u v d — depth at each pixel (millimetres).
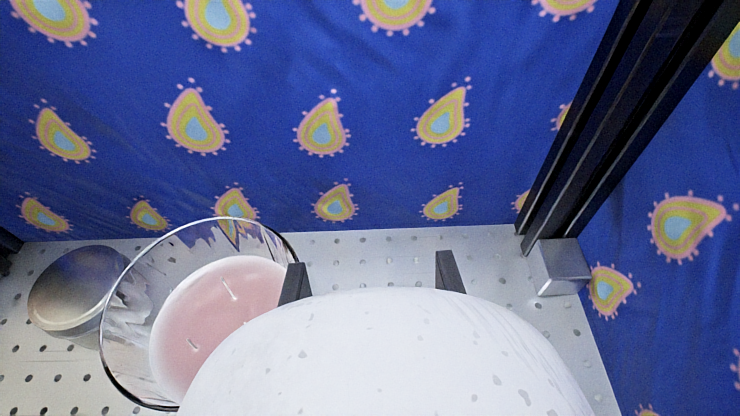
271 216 365
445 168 314
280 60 231
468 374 51
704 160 199
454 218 374
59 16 205
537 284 335
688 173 210
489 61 234
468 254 366
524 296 338
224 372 58
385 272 358
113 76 237
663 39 182
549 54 231
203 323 272
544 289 324
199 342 264
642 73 197
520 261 359
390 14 210
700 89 200
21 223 367
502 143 292
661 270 234
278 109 261
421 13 209
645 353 251
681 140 214
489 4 206
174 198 340
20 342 330
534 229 332
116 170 308
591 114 237
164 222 370
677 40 182
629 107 216
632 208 259
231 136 281
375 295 65
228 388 55
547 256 321
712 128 194
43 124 267
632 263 261
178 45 221
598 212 300
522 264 357
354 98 255
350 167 311
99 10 204
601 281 300
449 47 226
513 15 211
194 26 212
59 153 291
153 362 256
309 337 57
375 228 386
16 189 325
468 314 62
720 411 194
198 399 57
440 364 51
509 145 294
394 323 58
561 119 273
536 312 329
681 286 218
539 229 323
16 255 386
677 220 220
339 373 51
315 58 231
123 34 215
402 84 247
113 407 296
